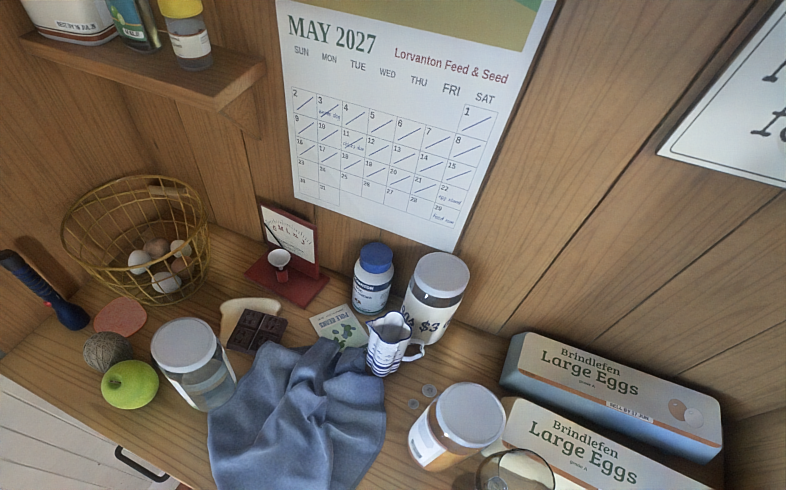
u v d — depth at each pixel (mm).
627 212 385
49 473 815
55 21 427
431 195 466
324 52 391
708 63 279
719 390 510
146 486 1212
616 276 447
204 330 448
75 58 434
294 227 587
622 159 351
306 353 588
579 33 297
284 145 521
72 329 620
